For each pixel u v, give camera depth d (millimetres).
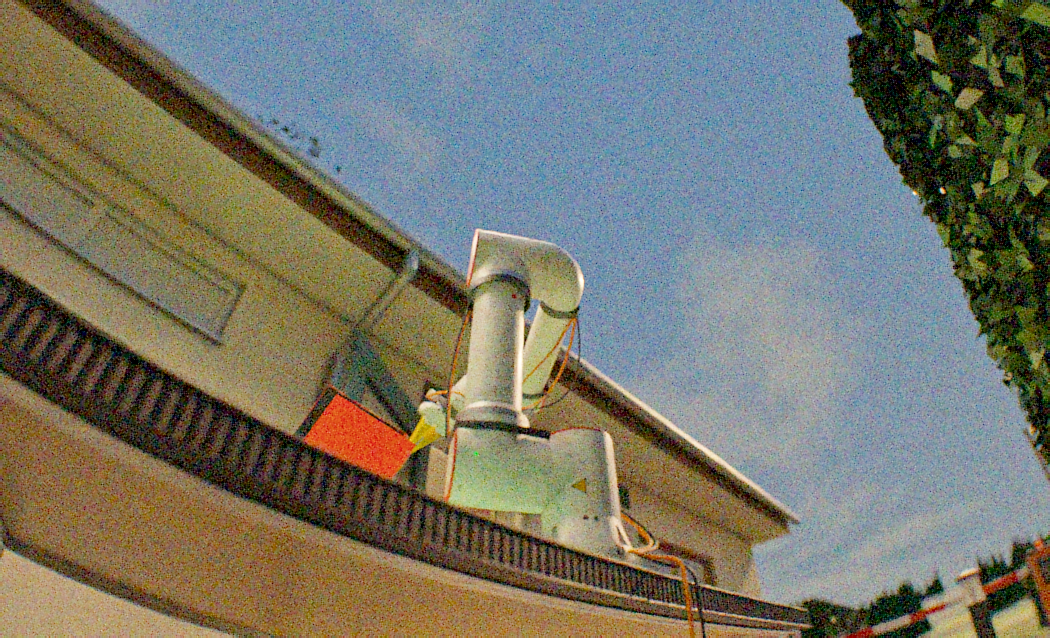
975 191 849
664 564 607
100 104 1762
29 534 686
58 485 425
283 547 481
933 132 943
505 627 791
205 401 286
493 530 421
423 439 1349
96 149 1923
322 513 319
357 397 2041
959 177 880
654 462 4064
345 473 342
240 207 2226
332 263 2495
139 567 691
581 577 473
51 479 414
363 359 2154
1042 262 692
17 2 1339
